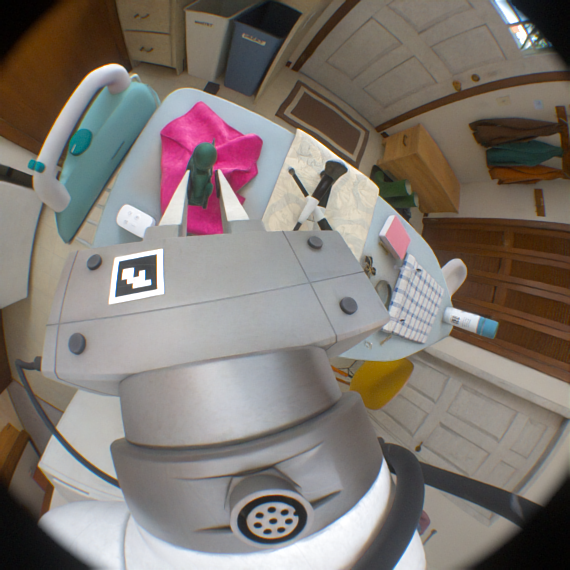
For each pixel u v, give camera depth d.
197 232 0.260
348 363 1.701
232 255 0.065
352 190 0.361
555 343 0.378
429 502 0.546
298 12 0.476
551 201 0.491
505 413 0.572
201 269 0.059
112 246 0.055
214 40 0.537
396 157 1.271
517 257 0.835
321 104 1.214
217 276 0.059
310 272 0.068
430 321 0.558
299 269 0.068
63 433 0.313
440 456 0.841
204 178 0.115
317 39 0.722
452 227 1.498
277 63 0.684
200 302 0.052
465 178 1.327
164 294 0.050
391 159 1.321
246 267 0.063
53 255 0.711
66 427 0.354
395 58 0.655
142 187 0.232
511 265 0.884
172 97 0.215
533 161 0.470
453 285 1.046
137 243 0.058
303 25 0.434
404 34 0.438
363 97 1.144
